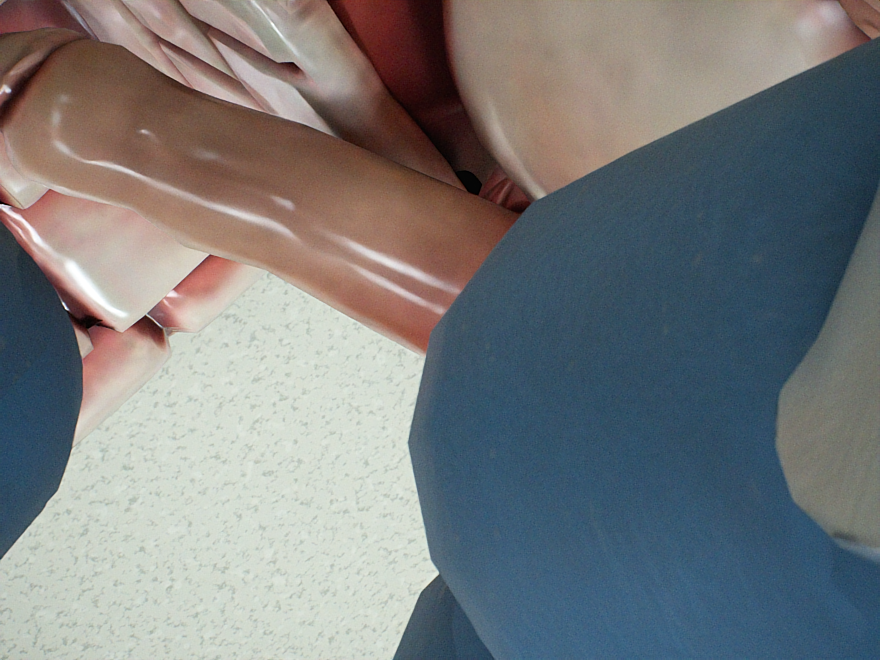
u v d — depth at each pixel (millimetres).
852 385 52
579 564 63
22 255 79
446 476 67
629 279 60
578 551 62
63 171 109
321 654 213
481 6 106
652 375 58
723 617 59
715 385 56
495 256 69
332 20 108
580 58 102
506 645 68
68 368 78
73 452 184
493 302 67
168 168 108
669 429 58
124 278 148
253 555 201
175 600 198
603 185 66
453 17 109
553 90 104
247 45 111
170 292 152
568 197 68
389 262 107
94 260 146
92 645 195
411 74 114
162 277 149
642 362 59
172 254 149
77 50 109
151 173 108
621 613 62
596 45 101
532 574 65
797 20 96
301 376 195
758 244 56
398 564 214
